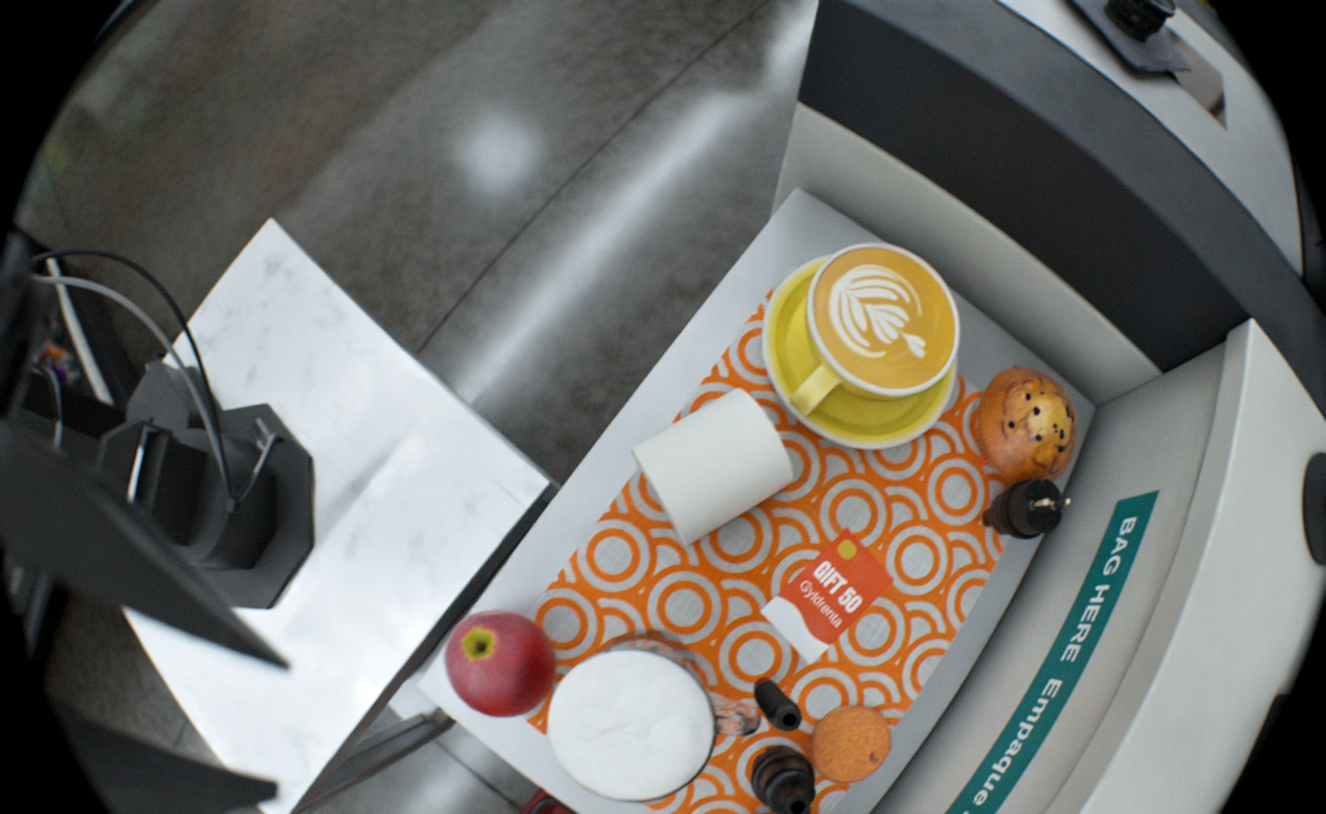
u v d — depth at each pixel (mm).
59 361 879
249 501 447
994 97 301
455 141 1289
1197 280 277
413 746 750
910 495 427
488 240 1213
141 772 69
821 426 419
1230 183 280
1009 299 449
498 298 1178
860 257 392
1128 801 188
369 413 521
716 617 409
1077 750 233
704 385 451
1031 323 451
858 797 374
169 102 1453
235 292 561
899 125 379
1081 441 437
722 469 363
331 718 449
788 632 404
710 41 1356
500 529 493
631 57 1344
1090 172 290
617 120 1287
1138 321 351
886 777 377
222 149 1348
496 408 1121
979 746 326
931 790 337
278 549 480
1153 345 354
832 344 377
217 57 1492
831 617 405
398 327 1169
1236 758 184
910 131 377
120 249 1284
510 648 345
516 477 504
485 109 1312
